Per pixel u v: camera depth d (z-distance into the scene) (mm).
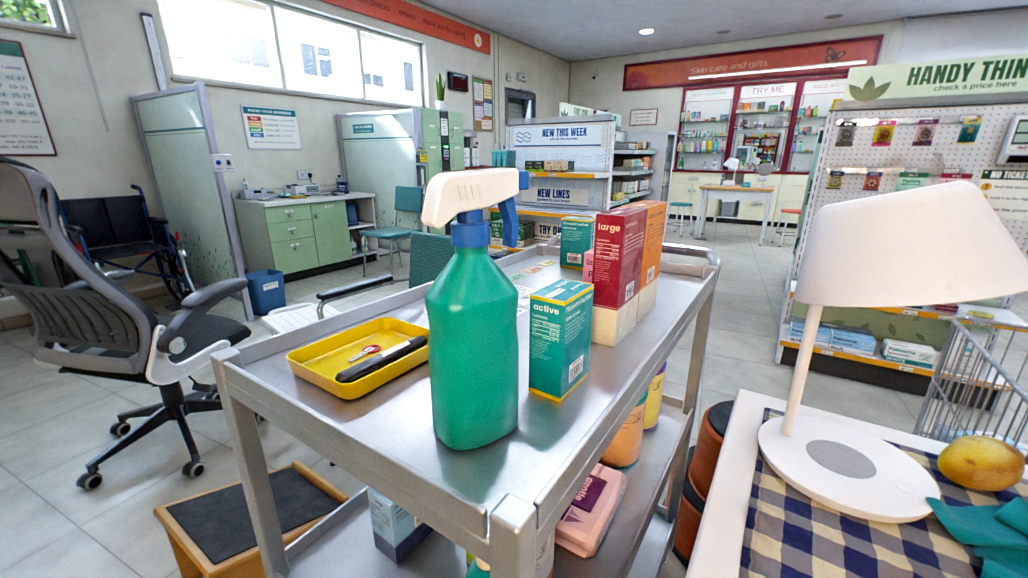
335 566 630
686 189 7581
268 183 4098
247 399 472
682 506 1213
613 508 696
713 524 468
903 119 2050
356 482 1532
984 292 370
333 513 693
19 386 2162
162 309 3238
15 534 1321
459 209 326
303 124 4282
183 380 2222
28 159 2800
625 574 616
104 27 2986
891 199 411
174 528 1033
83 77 2944
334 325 631
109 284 1286
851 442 575
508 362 372
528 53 7329
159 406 1725
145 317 1360
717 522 470
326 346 551
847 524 467
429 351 369
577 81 8602
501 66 6773
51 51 2801
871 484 501
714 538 451
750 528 462
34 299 1342
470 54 6130
